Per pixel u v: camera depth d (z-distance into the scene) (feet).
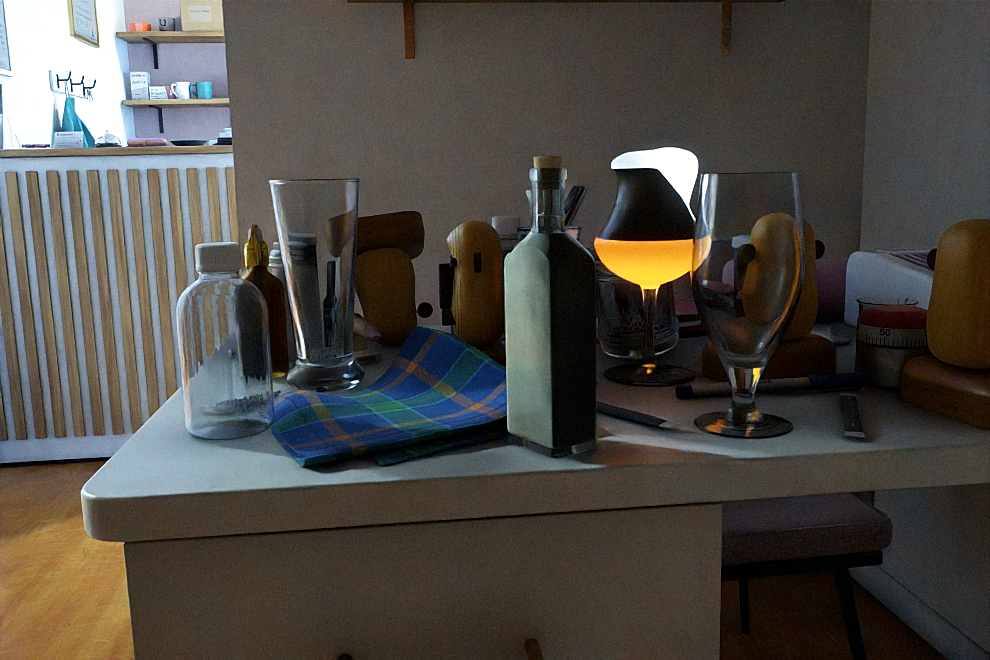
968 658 5.356
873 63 6.160
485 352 2.380
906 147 5.812
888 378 2.316
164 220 9.508
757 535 3.958
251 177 5.849
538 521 1.844
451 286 2.442
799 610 6.224
